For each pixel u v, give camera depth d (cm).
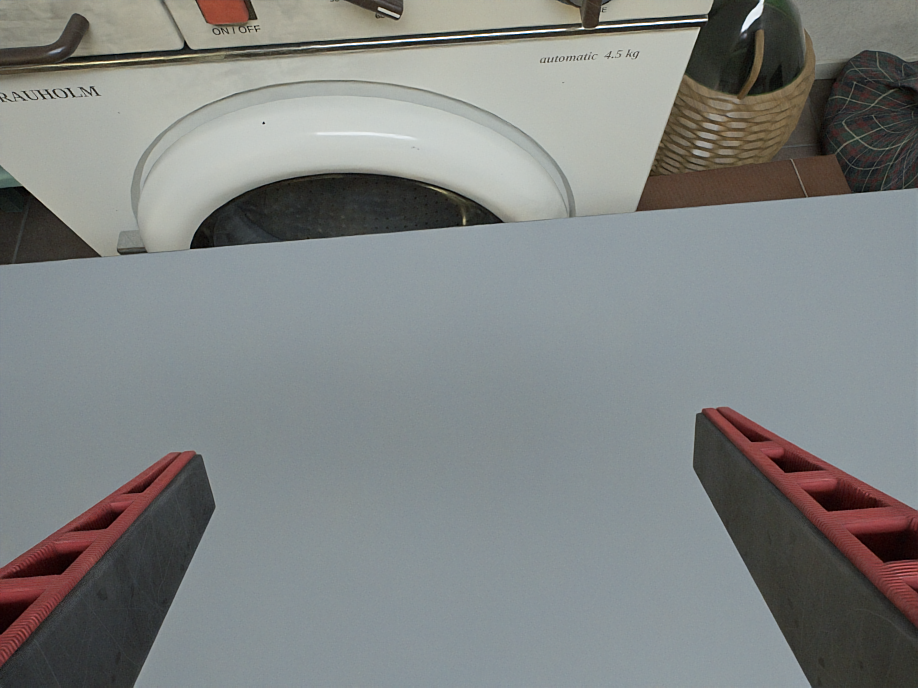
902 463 27.0
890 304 29.9
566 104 52.9
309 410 28.9
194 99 50.3
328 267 31.8
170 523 8.4
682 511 26.5
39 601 6.2
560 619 25.1
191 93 49.7
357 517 26.9
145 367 30.0
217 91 49.6
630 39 47.1
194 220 57.6
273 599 25.8
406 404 28.8
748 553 8.0
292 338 30.3
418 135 50.5
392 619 25.3
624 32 46.5
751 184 100.6
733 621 24.8
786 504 6.9
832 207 32.1
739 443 8.3
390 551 26.3
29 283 32.1
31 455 28.5
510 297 30.8
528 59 48.3
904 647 5.1
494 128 56.3
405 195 101.2
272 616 25.5
